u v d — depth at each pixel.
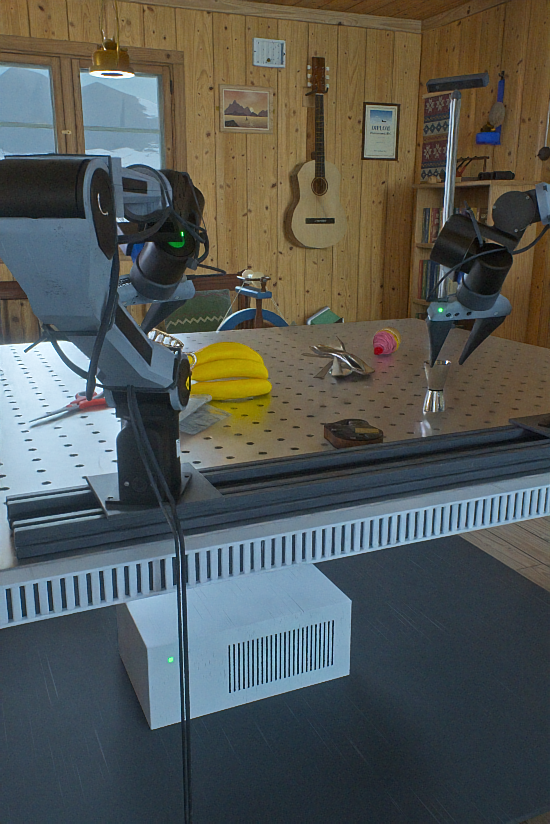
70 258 0.549
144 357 0.716
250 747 1.389
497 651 1.691
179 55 3.770
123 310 0.652
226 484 0.916
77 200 0.528
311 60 4.060
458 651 1.689
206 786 1.298
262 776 1.320
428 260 3.992
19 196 0.531
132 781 1.309
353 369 1.636
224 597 1.567
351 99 4.202
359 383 1.505
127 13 3.645
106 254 0.561
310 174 4.074
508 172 3.479
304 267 4.339
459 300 1.119
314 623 1.531
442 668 1.627
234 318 3.165
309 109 4.123
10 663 1.645
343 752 1.377
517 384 1.497
